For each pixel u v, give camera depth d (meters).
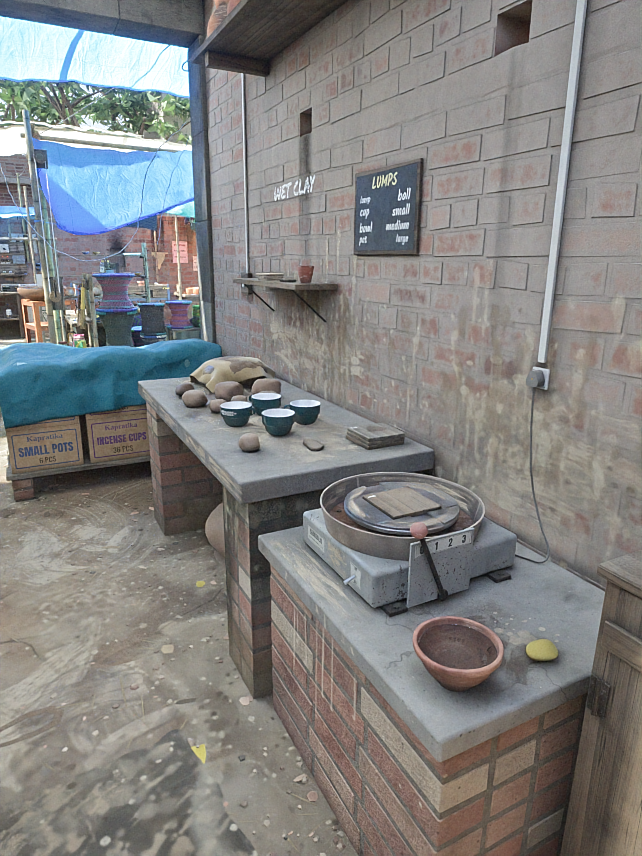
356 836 1.397
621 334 1.328
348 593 1.400
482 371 1.749
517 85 1.505
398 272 2.072
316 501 1.816
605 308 1.354
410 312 2.035
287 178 2.784
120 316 5.470
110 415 3.556
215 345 3.780
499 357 1.674
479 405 1.773
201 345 3.735
